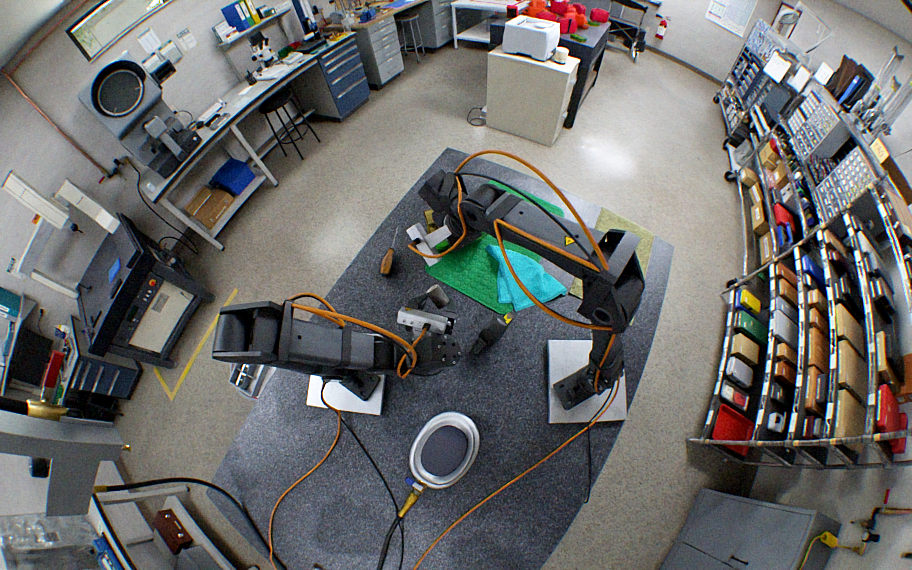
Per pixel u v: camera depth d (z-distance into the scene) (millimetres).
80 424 213
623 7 2698
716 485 1141
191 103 1675
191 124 1762
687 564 849
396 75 2946
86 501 210
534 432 633
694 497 1152
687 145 2186
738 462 1055
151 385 1814
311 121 2802
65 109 704
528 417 648
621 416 601
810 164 806
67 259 1219
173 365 1842
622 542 1146
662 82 2710
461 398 683
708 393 1379
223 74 1759
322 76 2124
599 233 326
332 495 618
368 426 678
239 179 2107
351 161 2410
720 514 883
